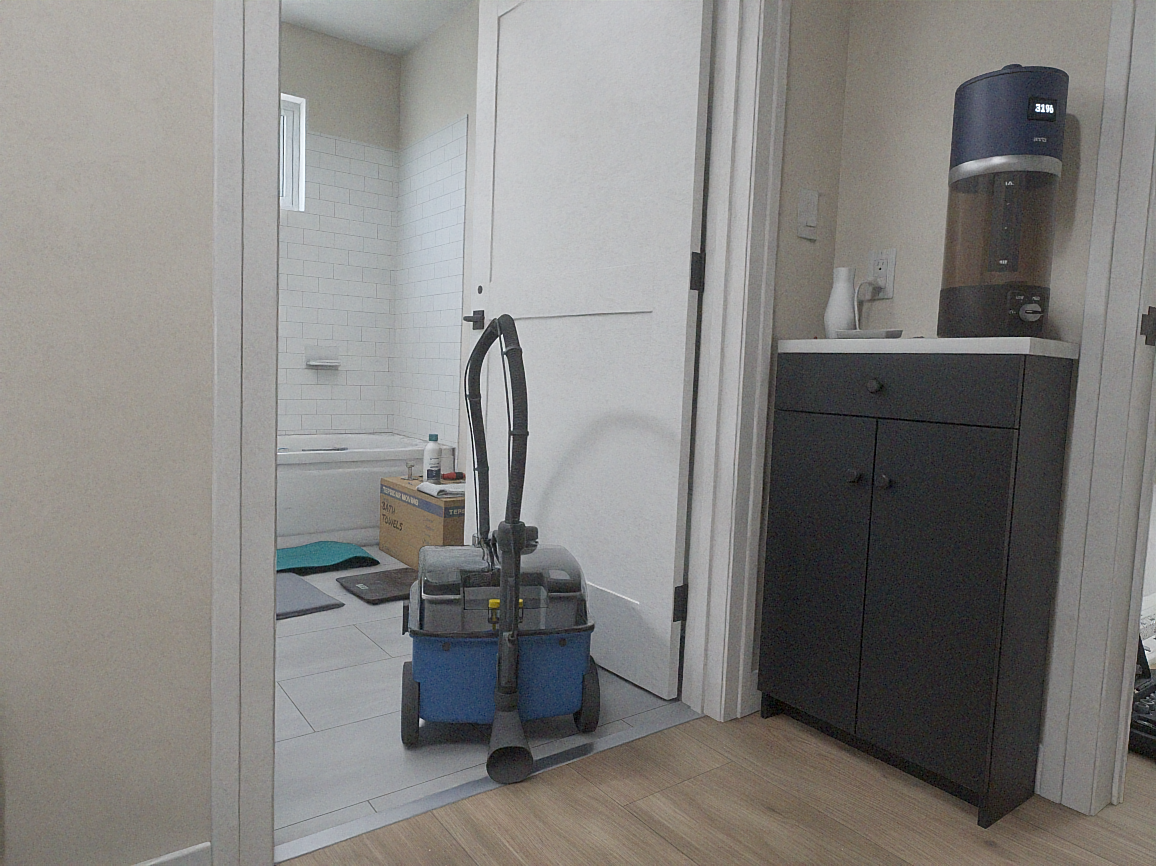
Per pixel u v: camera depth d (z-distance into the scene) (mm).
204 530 1053
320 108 3767
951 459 1384
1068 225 1441
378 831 1287
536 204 2228
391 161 4000
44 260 919
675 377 1782
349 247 3906
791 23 1689
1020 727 1415
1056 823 1391
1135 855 1304
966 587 1365
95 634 985
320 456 3155
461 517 2762
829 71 1783
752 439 1718
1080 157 1423
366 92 3897
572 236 2095
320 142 3774
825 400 1600
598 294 2000
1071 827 1380
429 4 3397
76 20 918
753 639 1796
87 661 983
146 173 975
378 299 4022
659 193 1814
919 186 1678
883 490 1495
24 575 934
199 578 1055
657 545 1839
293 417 3810
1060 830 1369
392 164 4004
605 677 1972
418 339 3842
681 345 1765
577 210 2076
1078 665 1429
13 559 926
